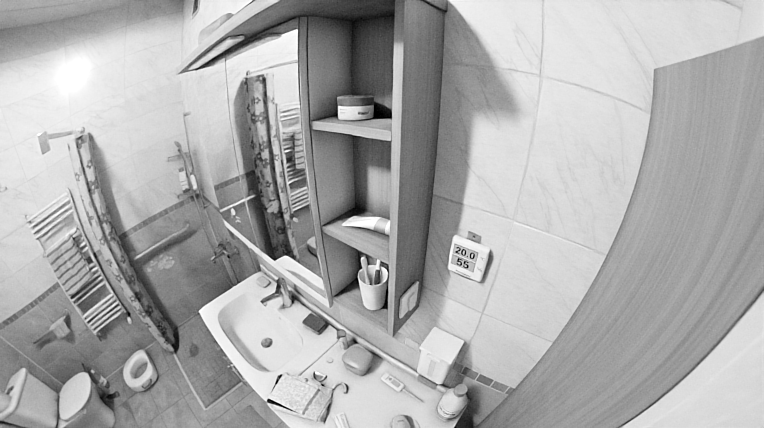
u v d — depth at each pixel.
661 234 0.166
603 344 0.225
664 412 0.056
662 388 0.073
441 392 0.815
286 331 1.145
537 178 0.384
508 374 0.607
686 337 0.073
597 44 0.226
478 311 0.580
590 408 0.167
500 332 0.565
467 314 0.604
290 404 0.690
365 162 0.570
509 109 0.364
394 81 0.324
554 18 0.247
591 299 0.349
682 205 0.127
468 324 0.616
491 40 0.325
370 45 0.432
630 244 0.252
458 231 0.523
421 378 0.695
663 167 0.177
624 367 0.148
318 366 0.894
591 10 0.199
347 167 0.581
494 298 0.536
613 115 0.263
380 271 0.664
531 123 0.353
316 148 0.488
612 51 0.215
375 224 0.539
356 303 0.678
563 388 0.278
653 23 0.133
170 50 1.057
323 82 0.440
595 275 0.375
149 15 0.720
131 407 0.863
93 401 0.499
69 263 0.650
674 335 0.090
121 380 1.015
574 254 0.390
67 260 0.635
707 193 0.082
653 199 0.201
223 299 1.132
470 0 0.304
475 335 0.618
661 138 0.182
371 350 0.960
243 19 0.293
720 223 0.062
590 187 0.333
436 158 0.482
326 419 0.709
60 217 0.611
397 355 0.896
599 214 0.337
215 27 0.495
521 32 0.291
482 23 0.317
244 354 1.002
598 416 0.140
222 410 1.236
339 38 0.422
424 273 0.631
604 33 0.208
